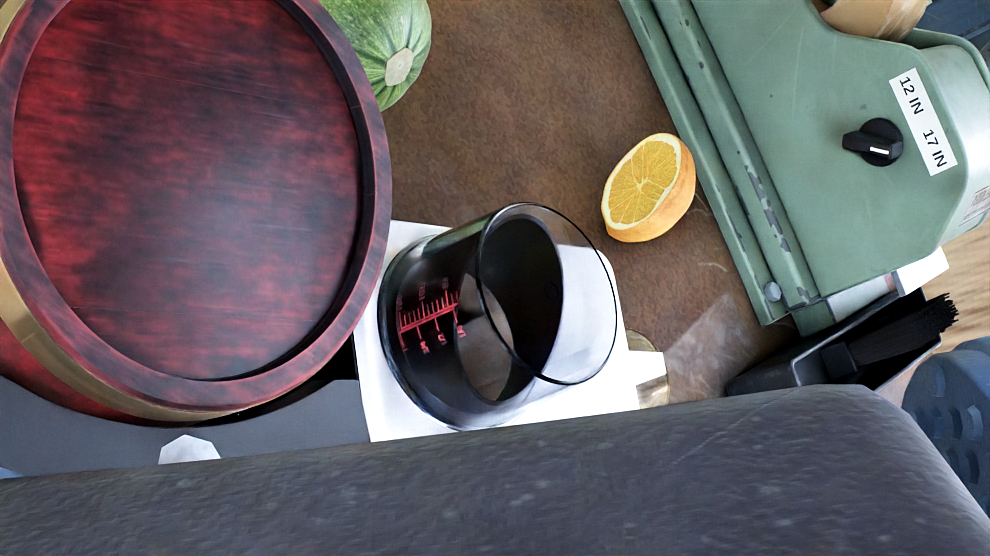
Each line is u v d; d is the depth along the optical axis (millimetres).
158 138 324
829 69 821
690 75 879
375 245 370
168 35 329
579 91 816
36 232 295
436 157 706
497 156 741
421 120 708
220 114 340
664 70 871
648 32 874
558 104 796
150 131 322
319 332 353
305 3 360
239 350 336
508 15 793
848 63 810
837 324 874
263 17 354
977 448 96
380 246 371
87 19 311
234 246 339
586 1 857
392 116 694
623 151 825
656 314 791
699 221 857
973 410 95
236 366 335
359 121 374
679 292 815
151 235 319
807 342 843
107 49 315
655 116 864
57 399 319
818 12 874
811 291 862
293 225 355
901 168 801
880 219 820
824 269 859
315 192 362
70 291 300
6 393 295
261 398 334
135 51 321
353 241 370
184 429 333
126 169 316
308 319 355
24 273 286
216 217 335
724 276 855
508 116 760
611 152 816
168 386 313
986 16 1236
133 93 320
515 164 749
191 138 332
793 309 866
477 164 727
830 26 822
